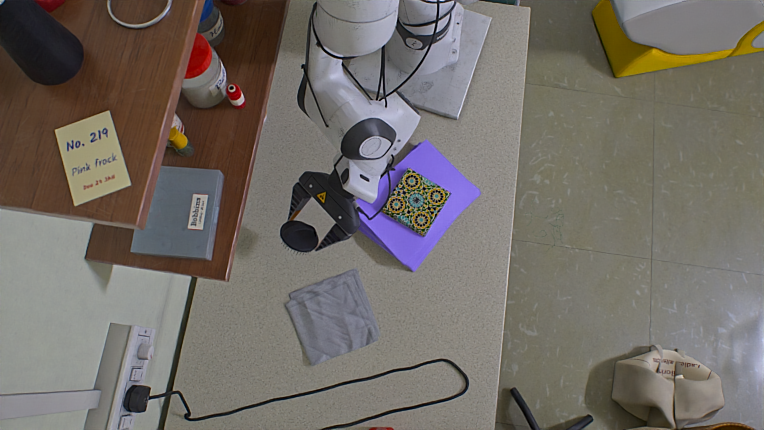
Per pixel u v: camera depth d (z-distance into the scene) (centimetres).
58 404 73.6
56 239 70.7
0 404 61.7
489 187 126.7
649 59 205.8
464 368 116.5
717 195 205.4
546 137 210.9
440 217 122.0
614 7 179.7
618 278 197.2
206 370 116.0
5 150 49.8
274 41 86.6
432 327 118.6
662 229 201.9
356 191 101.5
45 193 48.8
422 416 114.0
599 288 196.2
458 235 123.8
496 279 121.3
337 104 95.2
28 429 69.8
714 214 203.5
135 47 52.5
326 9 74.1
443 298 120.2
